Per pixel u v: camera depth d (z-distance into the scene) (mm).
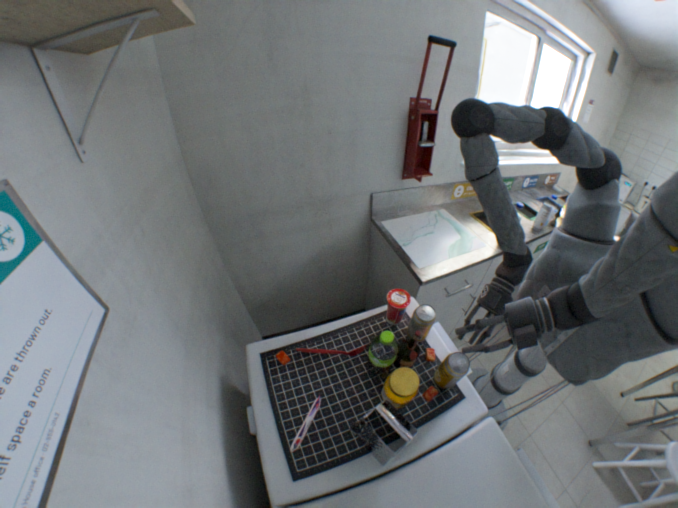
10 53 97
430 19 658
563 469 741
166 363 376
